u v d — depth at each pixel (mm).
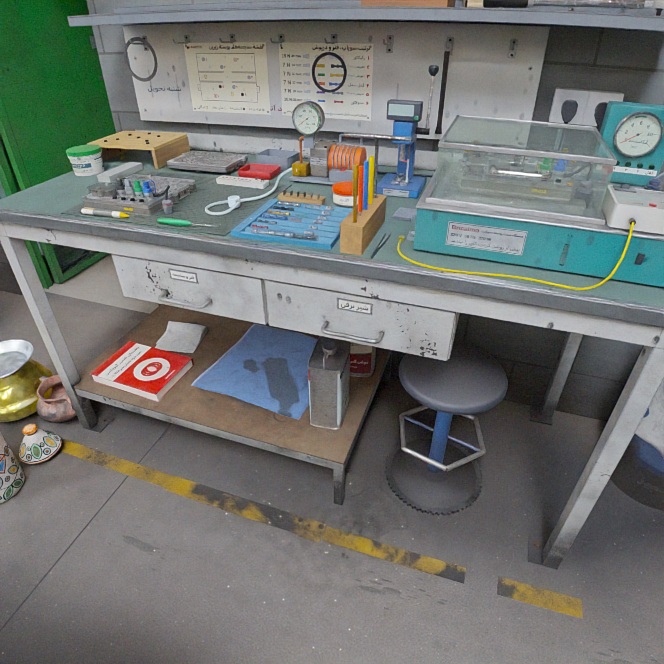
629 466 1451
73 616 1184
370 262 929
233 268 1064
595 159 796
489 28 1178
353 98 1388
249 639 1149
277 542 1369
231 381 1631
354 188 897
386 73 1321
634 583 1249
